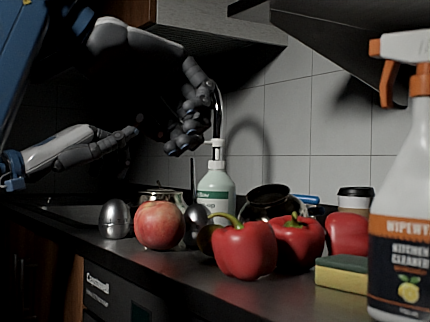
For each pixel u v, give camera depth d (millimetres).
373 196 928
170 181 2011
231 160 1655
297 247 715
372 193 930
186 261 789
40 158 918
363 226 752
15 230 1579
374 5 885
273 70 1484
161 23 1243
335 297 592
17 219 1481
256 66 1554
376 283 498
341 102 1257
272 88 1486
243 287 630
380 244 495
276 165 1462
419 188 472
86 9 643
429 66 482
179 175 1949
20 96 511
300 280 676
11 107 494
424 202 466
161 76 713
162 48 683
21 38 543
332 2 875
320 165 1313
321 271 645
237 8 949
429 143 473
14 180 810
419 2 864
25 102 2242
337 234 751
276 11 923
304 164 1363
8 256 1661
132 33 659
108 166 1053
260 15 961
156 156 2122
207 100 696
